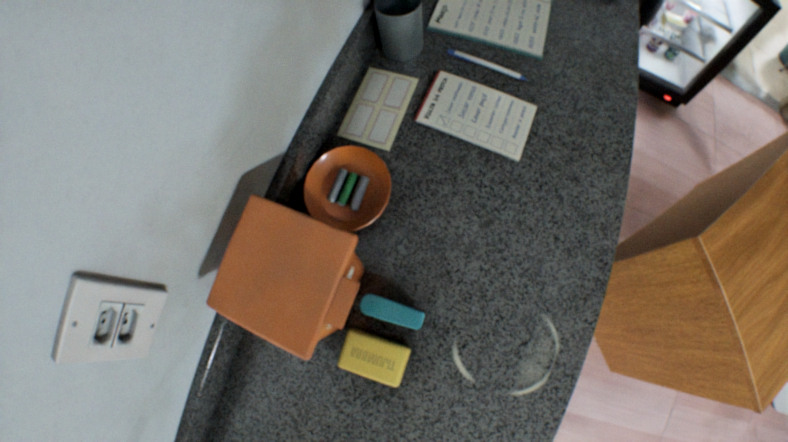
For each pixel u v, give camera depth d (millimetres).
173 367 369
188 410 405
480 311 466
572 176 495
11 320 156
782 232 507
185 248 342
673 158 1361
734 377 512
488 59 558
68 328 201
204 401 426
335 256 338
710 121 1378
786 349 446
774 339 459
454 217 501
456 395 443
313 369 471
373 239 506
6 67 115
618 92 519
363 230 511
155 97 240
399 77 564
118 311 254
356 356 439
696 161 1342
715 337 560
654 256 714
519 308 461
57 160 173
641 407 1134
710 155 1339
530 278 468
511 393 434
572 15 567
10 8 101
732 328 499
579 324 444
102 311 235
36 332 179
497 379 441
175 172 294
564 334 444
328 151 547
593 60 539
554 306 455
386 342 441
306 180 513
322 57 472
